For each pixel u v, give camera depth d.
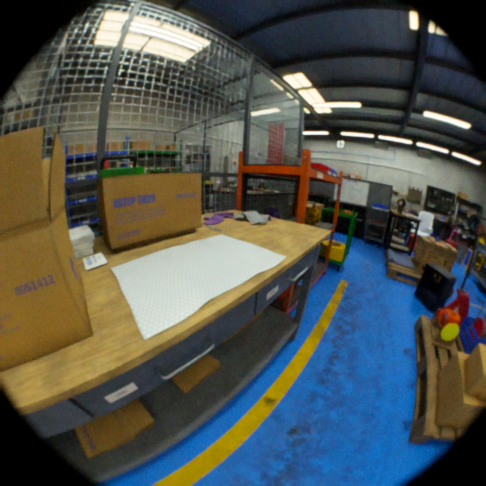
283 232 0.847
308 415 0.651
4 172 0.059
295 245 0.687
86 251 0.472
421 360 0.741
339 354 1.046
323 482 0.257
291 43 1.630
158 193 0.582
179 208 0.671
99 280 0.362
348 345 1.114
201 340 0.378
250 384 0.863
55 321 0.151
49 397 0.075
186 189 0.671
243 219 1.034
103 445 0.227
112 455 0.214
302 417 0.644
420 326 1.026
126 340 0.223
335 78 2.447
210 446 0.479
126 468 0.187
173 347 0.313
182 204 0.677
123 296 0.325
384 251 3.092
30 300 0.116
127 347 0.211
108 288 0.340
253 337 1.007
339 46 1.440
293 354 1.083
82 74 1.385
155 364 0.281
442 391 0.377
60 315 0.159
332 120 4.976
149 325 0.262
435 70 0.841
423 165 4.132
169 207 0.635
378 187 3.582
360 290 1.824
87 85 1.620
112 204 0.460
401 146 4.487
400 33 0.603
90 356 0.171
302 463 0.385
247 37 1.567
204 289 0.379
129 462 0.220
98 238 0.645
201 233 0.770
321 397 0.750
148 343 0.229
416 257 2.153
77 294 0.210
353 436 0.468
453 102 1.206
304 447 0.471
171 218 0.655
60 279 0.159
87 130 2.100
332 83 2.651
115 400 0.203
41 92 0.216
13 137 0.054
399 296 1.647
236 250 0.603
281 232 0.845
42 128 0.085
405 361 0.844
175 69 2.357
